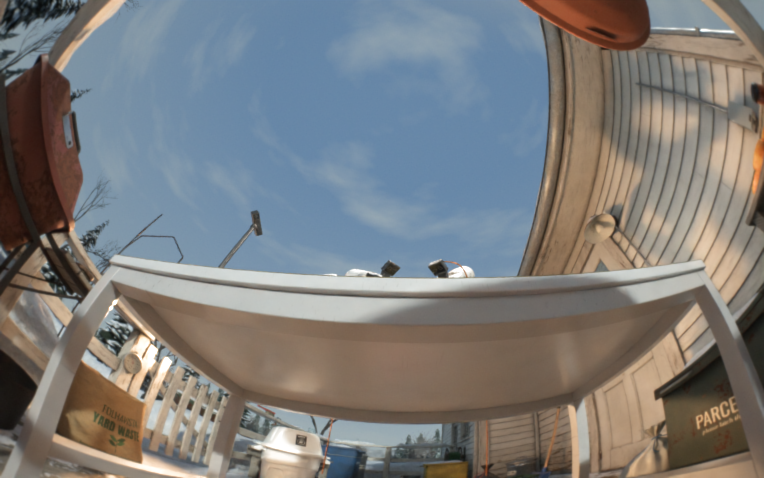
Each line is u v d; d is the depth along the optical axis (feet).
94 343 1.949
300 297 1.152
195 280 1.237
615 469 1.384
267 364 1.832
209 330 1.601
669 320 1.160
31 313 0.953
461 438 9.522
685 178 2.364
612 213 4.967
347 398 2.211
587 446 1.411
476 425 7.100
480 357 1.483
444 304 1.092
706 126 1.435
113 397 1.250
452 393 1.958
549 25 3.430
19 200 0.417
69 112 0.735
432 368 1.598
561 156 5.513
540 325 0.990
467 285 1.138
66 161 0.896
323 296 1.157
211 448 3.267
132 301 1.368
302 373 1.852
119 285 1.184
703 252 1.986
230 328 1.515
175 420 2.842
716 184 1.568
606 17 0.593
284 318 1.058
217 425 3.988
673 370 1.882
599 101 4.302
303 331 1.108
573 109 4.599
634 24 0.531
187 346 1.900
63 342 0.575
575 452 1.438
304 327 1.085
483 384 1.812
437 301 1.110
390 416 2.410
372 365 1.612
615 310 0.935
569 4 0.636
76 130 1.076
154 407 4.783
